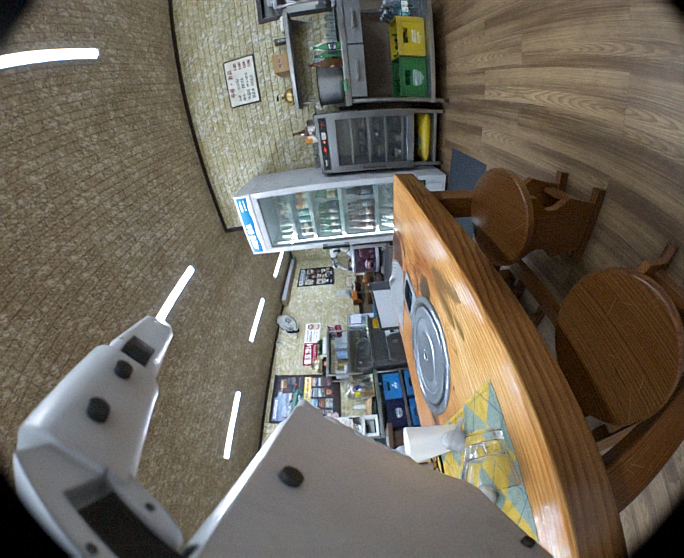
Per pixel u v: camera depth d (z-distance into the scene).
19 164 0.341
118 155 1.088
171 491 0.913
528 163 0.892
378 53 1.705
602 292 0.283
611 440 0.274
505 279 1.125
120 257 1.160
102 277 0.985
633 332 0.202
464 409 0.378
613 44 0.235
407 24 1.224
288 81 1.834
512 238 0.589
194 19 1.249
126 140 1.140
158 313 1.478
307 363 3.720
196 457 1.375
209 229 2.422
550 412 0.183
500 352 0.276
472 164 1.442
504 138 1.030
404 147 1.935
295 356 3.851
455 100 1.447
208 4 1.179
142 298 1.339
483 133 1.219
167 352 1.499
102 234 1.002
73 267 0.762
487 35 0.826
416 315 0.754
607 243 0.515
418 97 1.546
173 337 1.616
